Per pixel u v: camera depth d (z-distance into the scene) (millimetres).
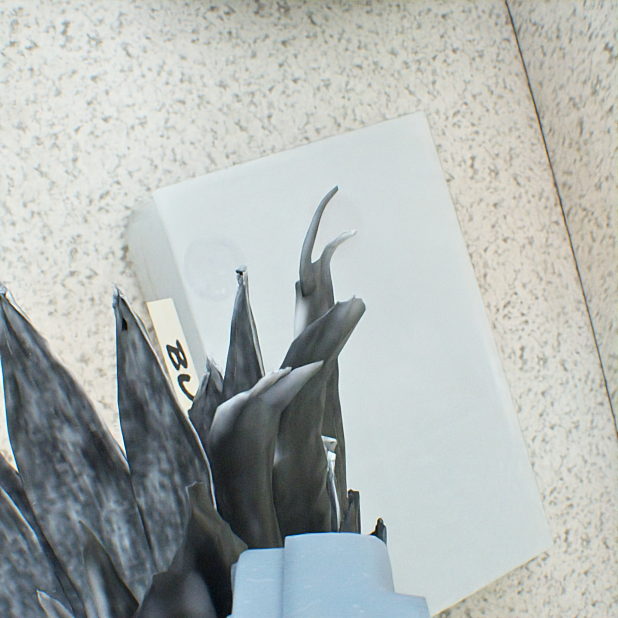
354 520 125
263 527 114
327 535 97
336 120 455
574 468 503
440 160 478
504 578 480
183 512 172
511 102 500
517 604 482
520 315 493
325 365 117
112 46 411
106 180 407
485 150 491
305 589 87
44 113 397
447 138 481
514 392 489
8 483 180
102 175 406
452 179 481
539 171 505
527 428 491
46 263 394
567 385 504
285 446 119
